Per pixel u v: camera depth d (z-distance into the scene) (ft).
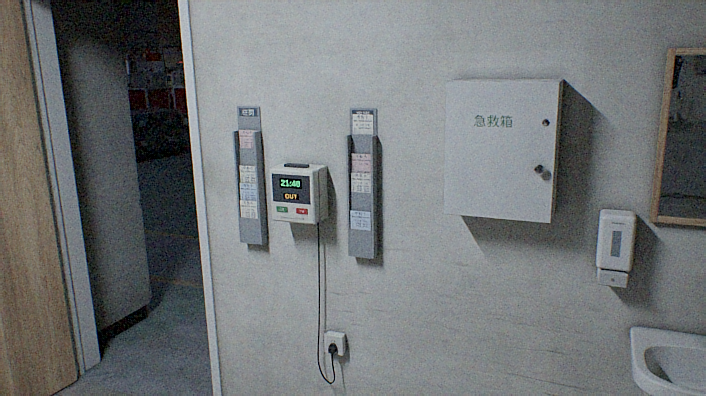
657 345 6.089
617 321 6.612
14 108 9.166
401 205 7.342
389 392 8.069
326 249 7.936
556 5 6.107
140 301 12.982
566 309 6.813
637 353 5.922
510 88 6.007
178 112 35.164
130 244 12.567
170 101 42.042
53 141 10.006
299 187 7.365
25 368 9.743
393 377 7.985
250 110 7.882
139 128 32.973
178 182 27.607
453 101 6.274
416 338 7.700
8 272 9.325
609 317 6.637
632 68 5.962
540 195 6.138
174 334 12.435
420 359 7.750
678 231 6.145
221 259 8.713
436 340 7.589
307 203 7.375
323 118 7.494
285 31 7.422
